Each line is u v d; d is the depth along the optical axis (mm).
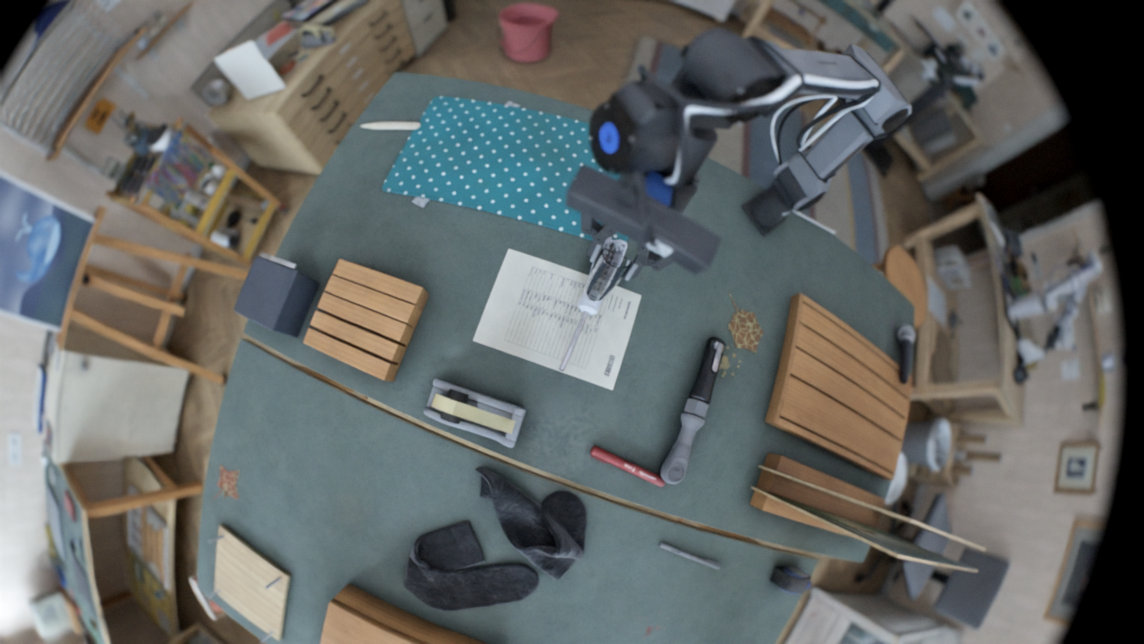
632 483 524
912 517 1182
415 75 604
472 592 500
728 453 527
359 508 521
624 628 500
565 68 1451
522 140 579
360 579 509
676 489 523
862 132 244
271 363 544
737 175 576
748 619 495
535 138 579
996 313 787
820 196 409
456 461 529
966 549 651
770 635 489
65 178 393
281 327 493
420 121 586
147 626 964
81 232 441
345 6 856
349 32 940
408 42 1306
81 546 482
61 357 512
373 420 535
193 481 1258
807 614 1126
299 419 535
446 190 569
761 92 153
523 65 1453
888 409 502
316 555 512
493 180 570
